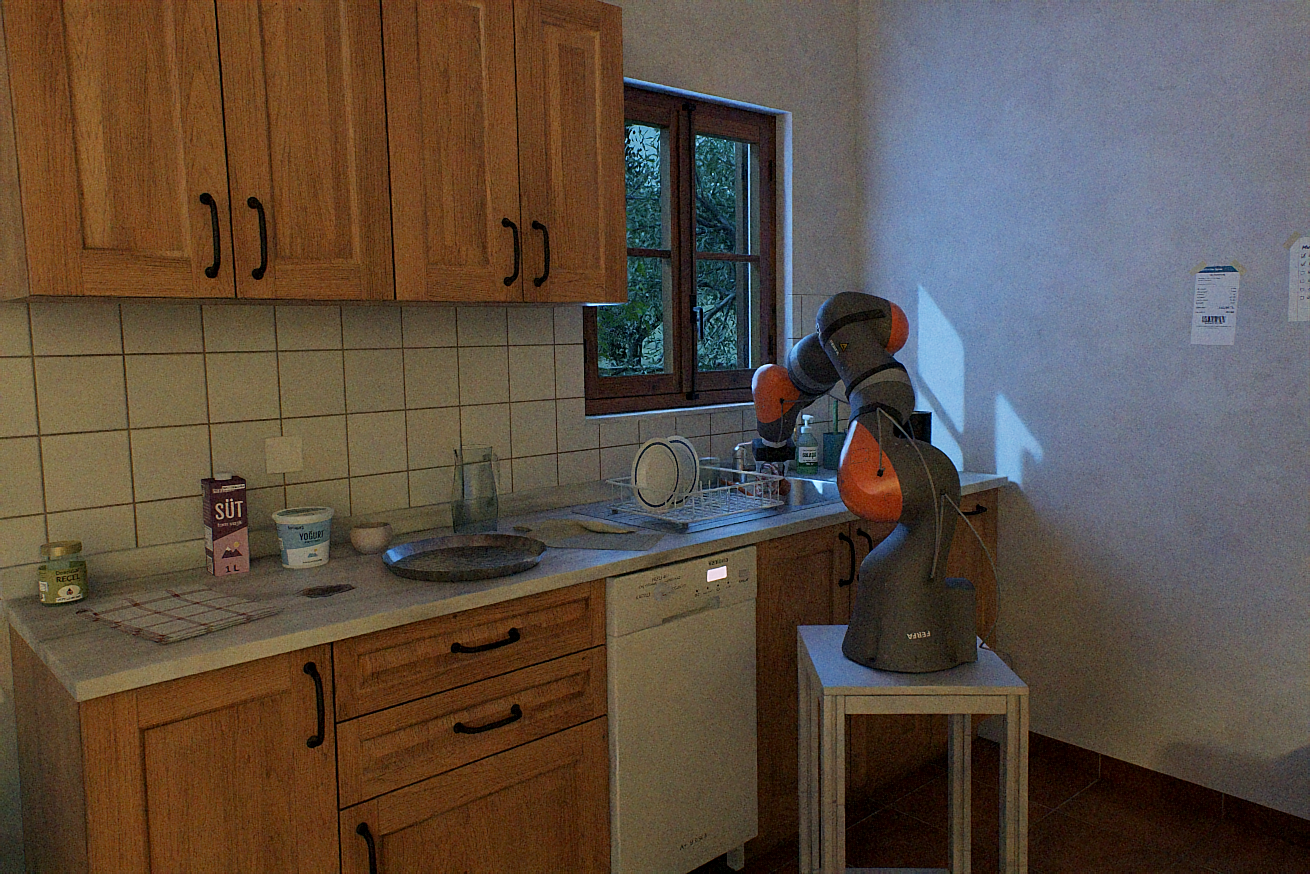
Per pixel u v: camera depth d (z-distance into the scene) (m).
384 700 1.731
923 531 1.918
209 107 1.714
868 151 3.427
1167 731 2.825
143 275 1.660
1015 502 3.114
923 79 3.246
